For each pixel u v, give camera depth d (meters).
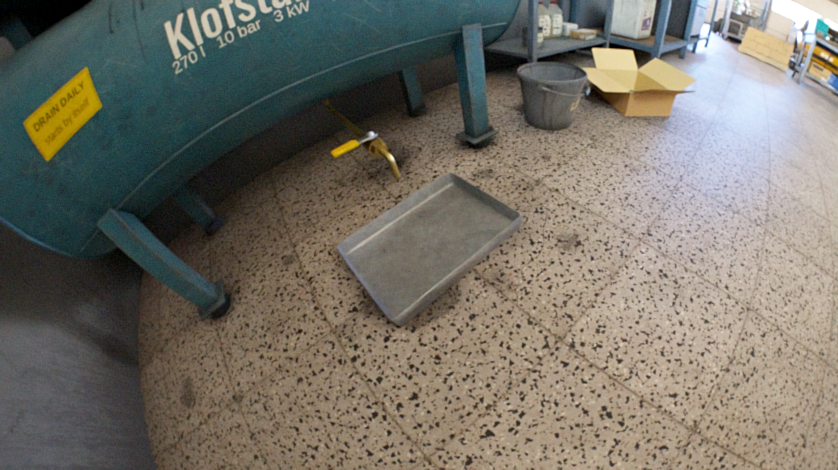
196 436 0.188
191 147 0.280
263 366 0.357
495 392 0.361
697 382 0.332
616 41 1.431
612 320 0.437
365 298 0.482
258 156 0.776
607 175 0.718
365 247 0.567
